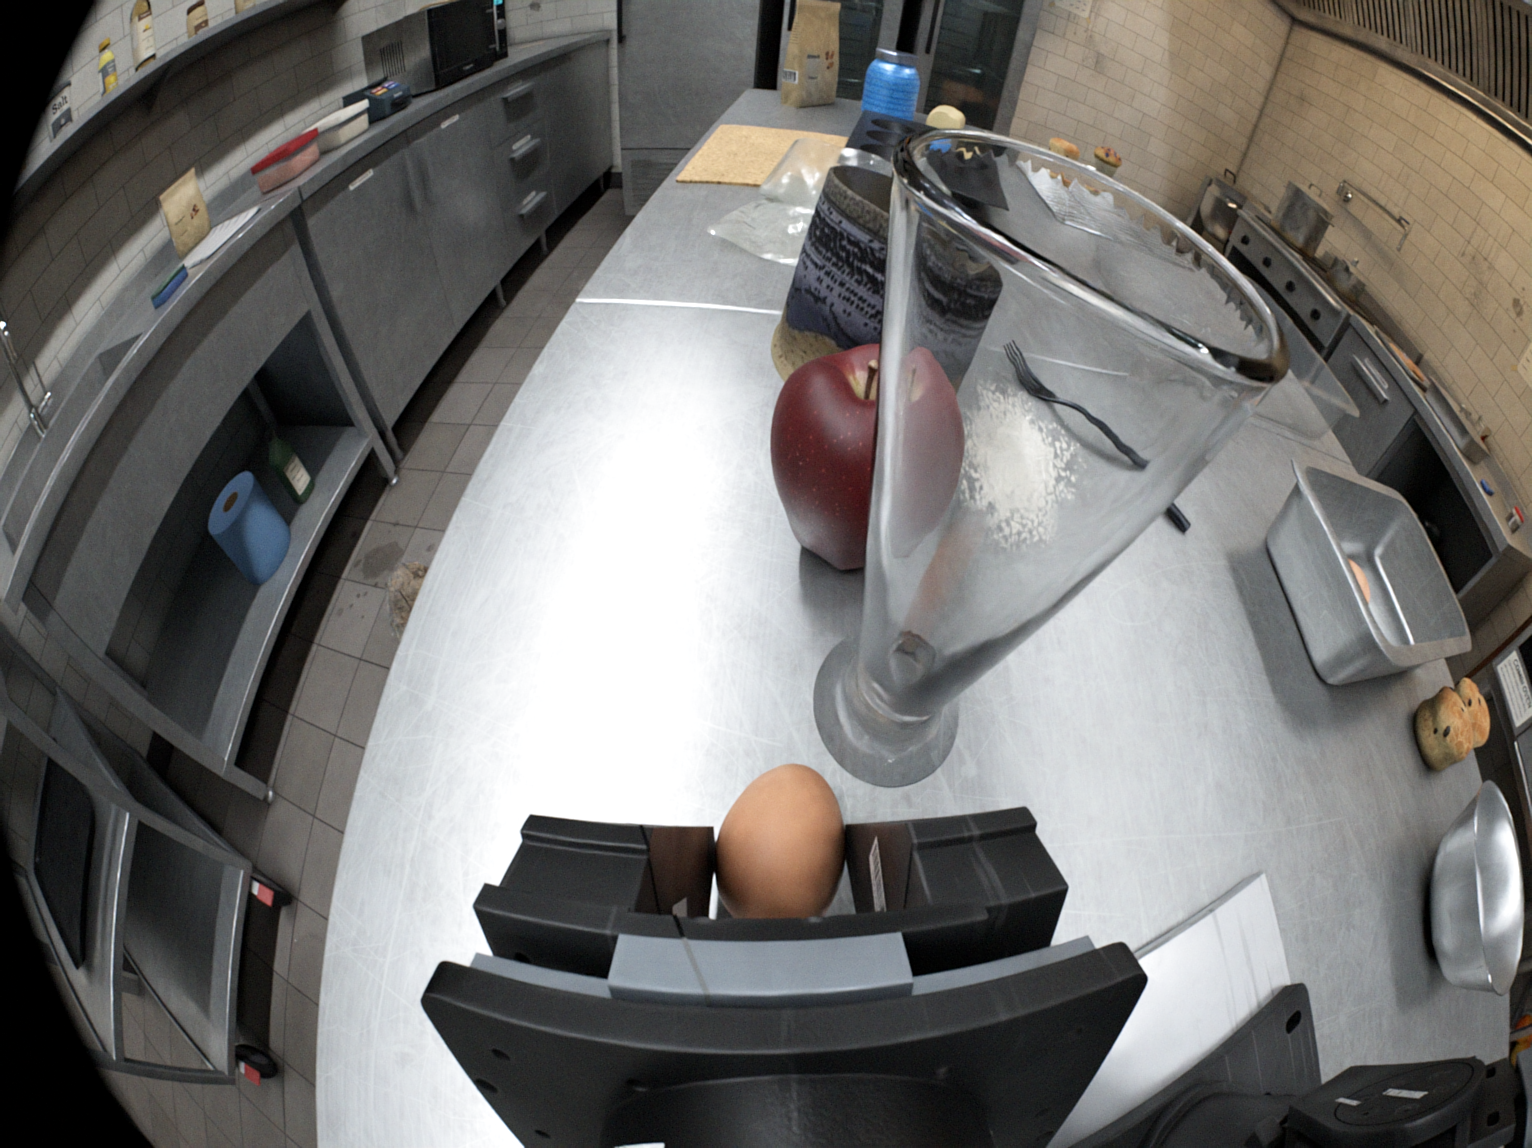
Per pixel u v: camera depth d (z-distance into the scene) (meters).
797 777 0.160
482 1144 0.085
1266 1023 0.120
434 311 1.323
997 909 0.069
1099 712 0.224
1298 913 0.164
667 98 1.729
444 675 0.185
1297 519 0.275
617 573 0.230
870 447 0.181
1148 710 0.227
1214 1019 0.132
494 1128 0.091
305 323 0.874
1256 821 0.195
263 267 0.589
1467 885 0.111
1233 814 0.197
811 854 0.139
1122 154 2.427
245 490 0.709
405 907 0.128
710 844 0.147
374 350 1.065
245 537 0.702
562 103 1.798
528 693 0.190
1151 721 0.224
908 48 1.815
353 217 0.846
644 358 0.321
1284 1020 0.119
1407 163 1.071
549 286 1.962
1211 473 0.352
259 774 0.690
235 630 0.697
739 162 0.562
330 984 0.096
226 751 0.547
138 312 0.329
